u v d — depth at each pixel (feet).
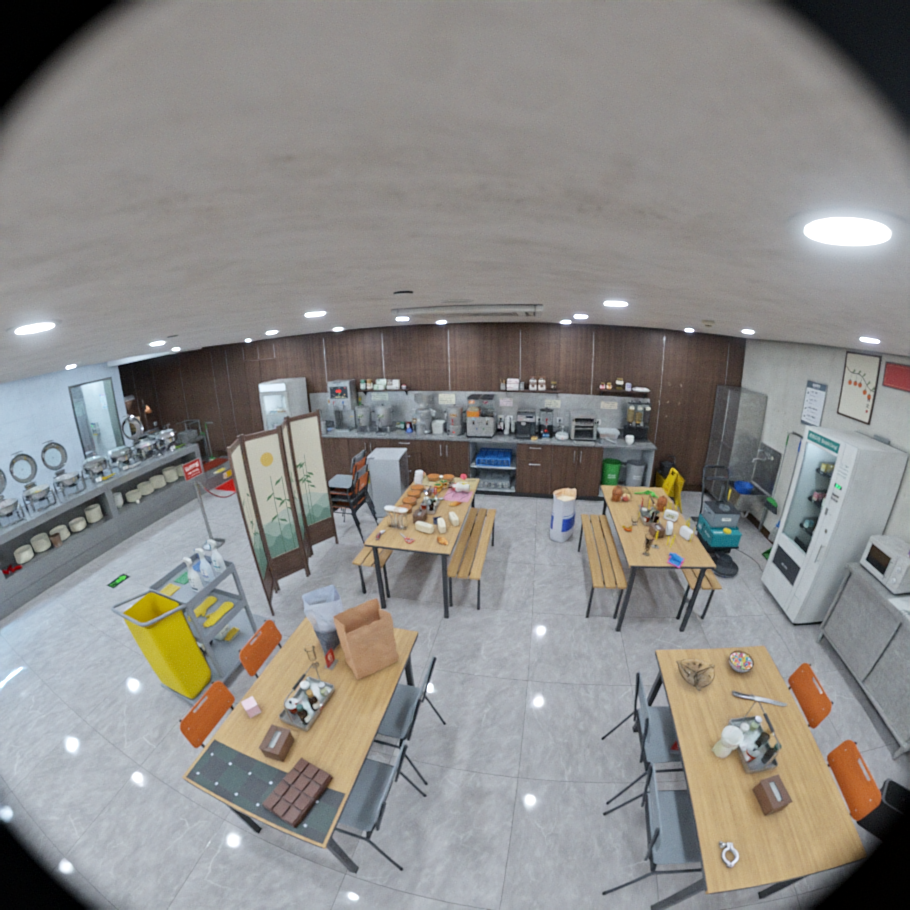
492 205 1.421
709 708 4.549
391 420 19.487
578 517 16.285
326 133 0.744
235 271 2.218
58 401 14.180
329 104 0.614
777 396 12.640
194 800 4.798
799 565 8.369
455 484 13.464
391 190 1.212
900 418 6.162
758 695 4.498
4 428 11.189
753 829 2.591
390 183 1.142
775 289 2.441
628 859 3.987
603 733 6.622
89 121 0.398
